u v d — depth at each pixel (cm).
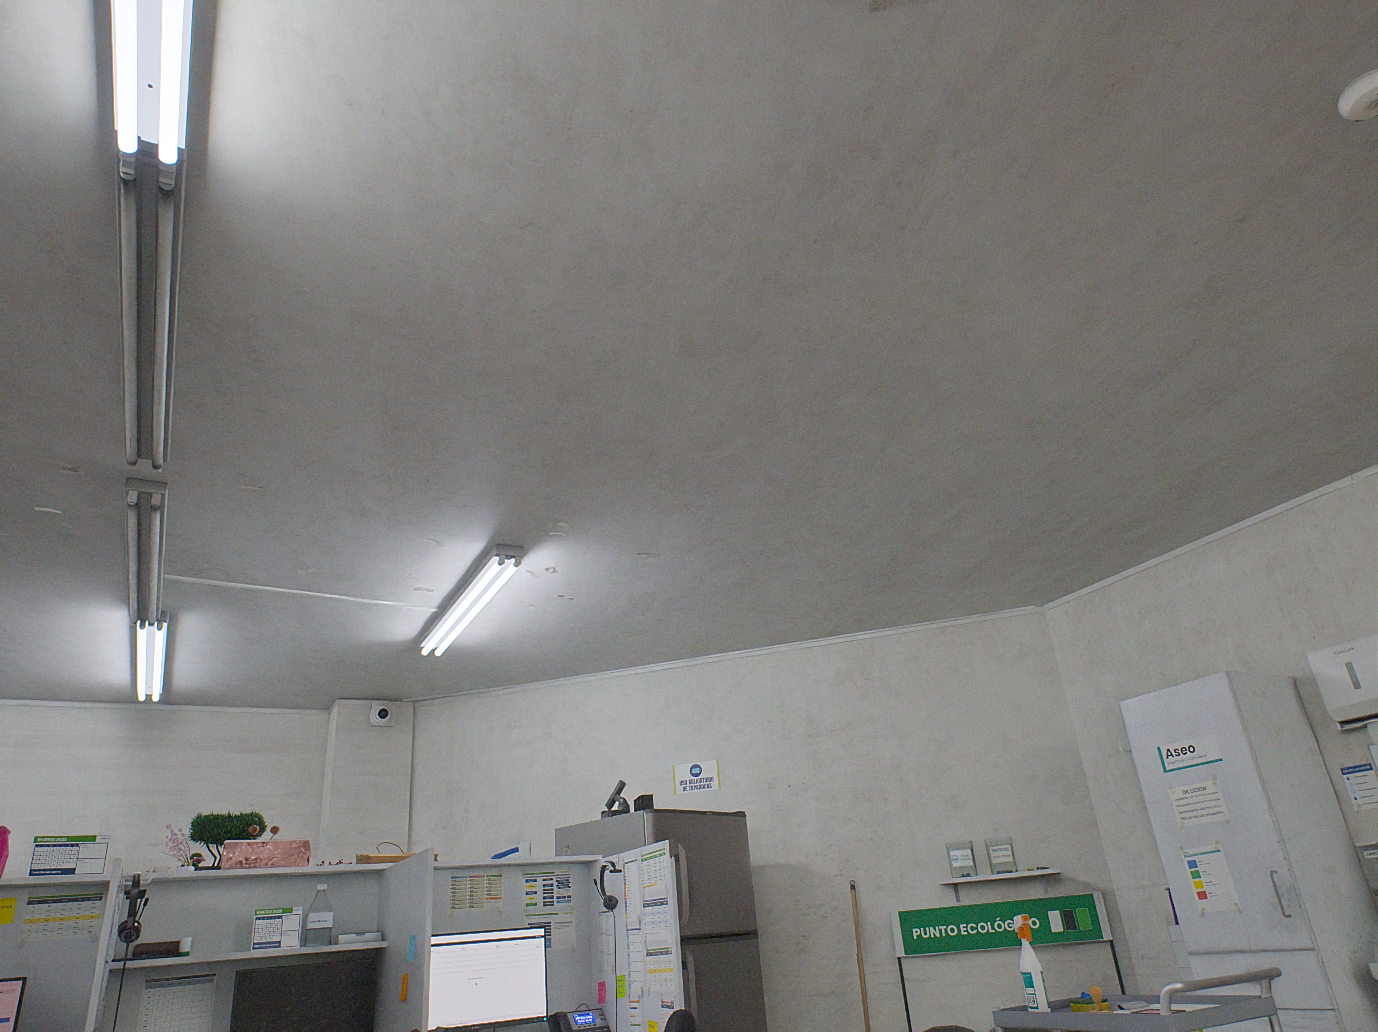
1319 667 348.5
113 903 245.9
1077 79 175.4
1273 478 353.9
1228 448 326.7
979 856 442.2
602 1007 356.3
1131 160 195.7
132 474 280.6
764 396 269.6
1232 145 194.2
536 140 178.0
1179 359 269.8
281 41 154.8
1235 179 203.5
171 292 202.6
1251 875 326.4
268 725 532.1
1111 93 179.1
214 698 508.8
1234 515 385.4
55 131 167.2
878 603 452.8
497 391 255.8
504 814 511.0
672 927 316.9
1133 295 239.4
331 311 219.1
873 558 396.5
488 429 273.8
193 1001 305.1
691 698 508.9
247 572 355.2
